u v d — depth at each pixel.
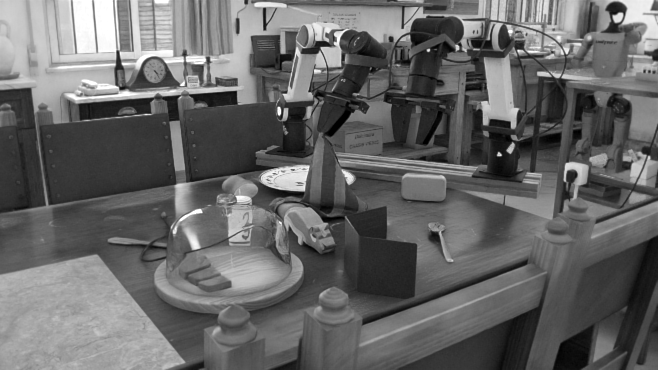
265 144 1.933
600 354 2.159
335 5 4.280
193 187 1.573
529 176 1.553
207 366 0.485
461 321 0.607
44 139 1.527
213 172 1.839
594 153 5.379
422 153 4.394
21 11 3.114
